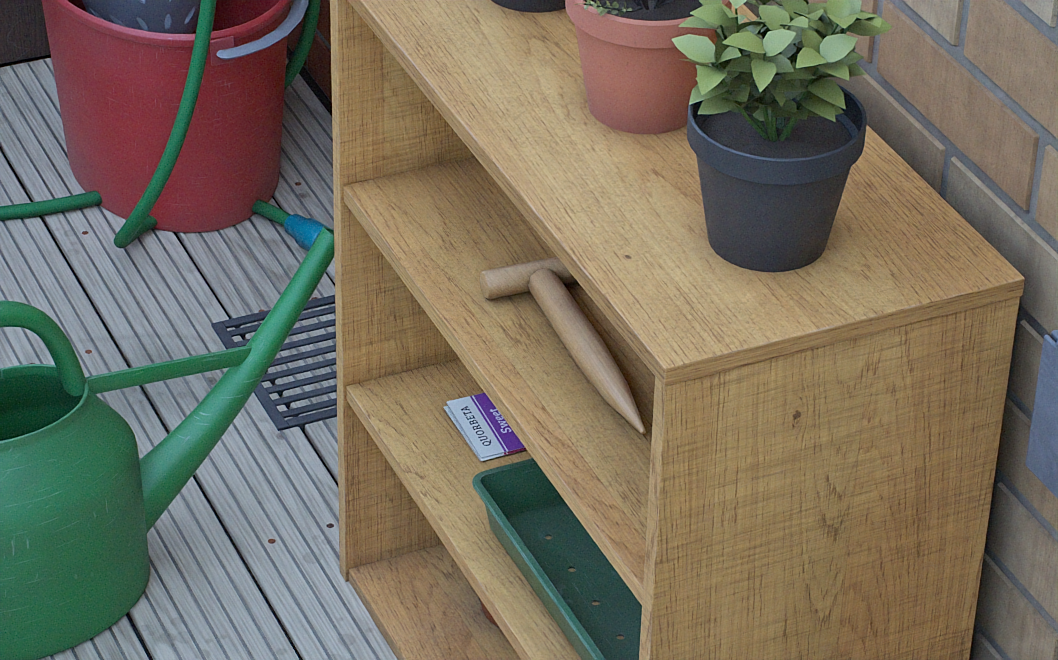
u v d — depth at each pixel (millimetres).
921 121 2295
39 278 3283
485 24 2425
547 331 2454
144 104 3253
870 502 2214
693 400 2083
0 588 2720
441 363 2780
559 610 2458
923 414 2187
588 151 2273
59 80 3363
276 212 3361
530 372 2408
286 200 3420
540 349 2433
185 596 2861
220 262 3315
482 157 2279
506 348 2433
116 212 3381
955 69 2224
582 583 2528
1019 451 2265
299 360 3172
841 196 2141
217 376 3146
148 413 3091
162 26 3369
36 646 2770
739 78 2071
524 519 2595
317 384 3138
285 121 3558
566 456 2320
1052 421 2115
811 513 2194
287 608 2850
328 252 2833
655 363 2063
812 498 2186
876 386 2151
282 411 3095
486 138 2285
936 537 2266
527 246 2554
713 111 2079
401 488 2846
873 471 2197
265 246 3344
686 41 2058
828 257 2165
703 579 2185
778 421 2129
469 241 2558
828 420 2149
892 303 2119
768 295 2124
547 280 2468
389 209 2595
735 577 2198
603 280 2135
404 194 2615
